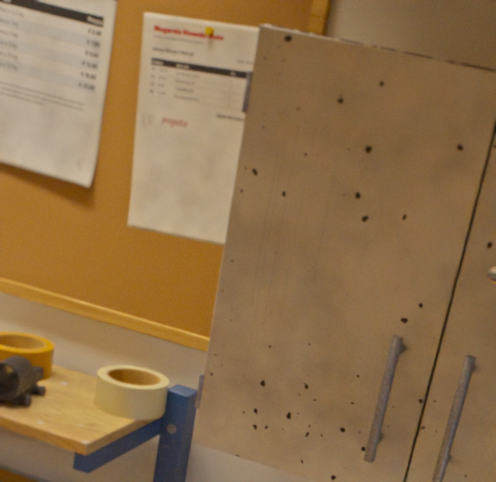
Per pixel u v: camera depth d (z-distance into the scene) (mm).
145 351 1402
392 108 932
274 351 1053
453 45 1137
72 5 1261
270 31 947
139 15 1237
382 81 927
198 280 1327
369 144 950
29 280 1415
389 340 1006
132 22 1243
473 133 915
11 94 1330
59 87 1303
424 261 968
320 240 997
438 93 914
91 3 1252
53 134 1329
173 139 1274
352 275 997
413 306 987
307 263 1009
